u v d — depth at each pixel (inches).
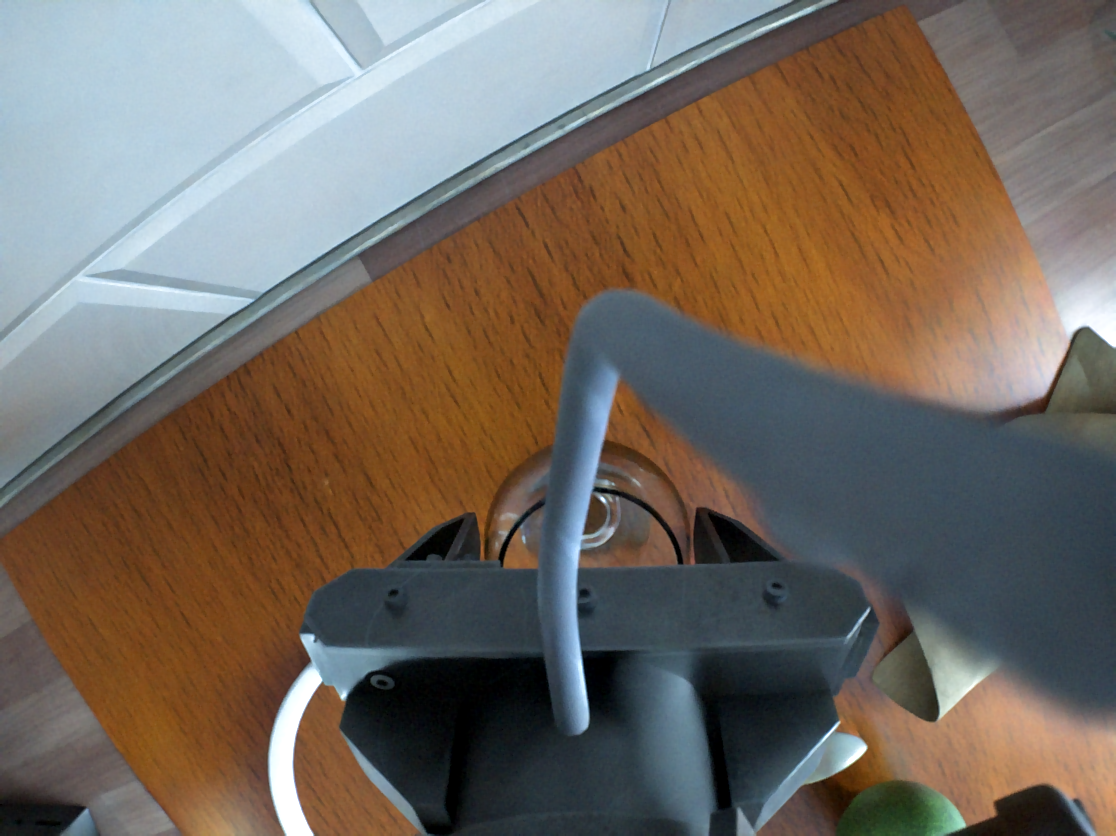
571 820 3.92
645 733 4.63
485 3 5.99
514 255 10.83
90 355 8.34
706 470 11.19
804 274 10.77
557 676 4.42
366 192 8.95
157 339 9.48
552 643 4.32
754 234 10.71
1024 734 11.76
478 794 4.53
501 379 11.07
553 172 10.69
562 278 10.86
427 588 5.03
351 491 11.35
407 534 11.42
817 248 10.71
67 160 4.42
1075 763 11.86
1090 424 10.04
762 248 10.73
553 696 4.53
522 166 10.69
